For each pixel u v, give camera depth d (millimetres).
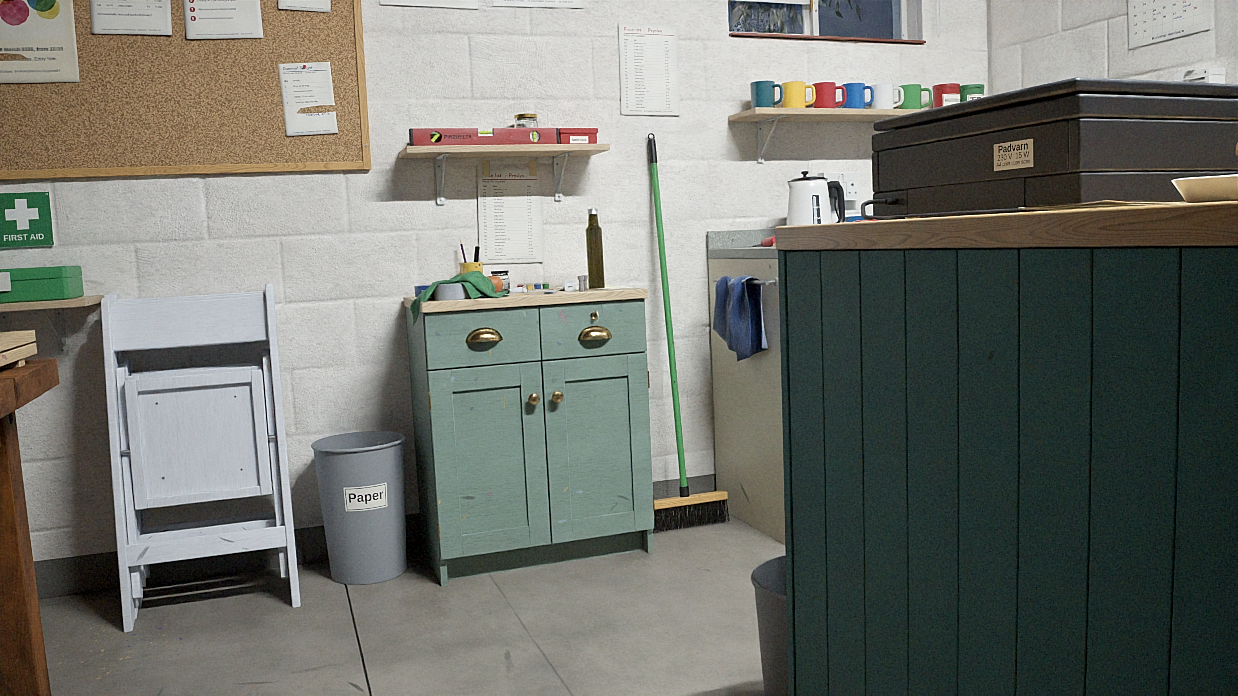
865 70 3443
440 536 2656
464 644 2284
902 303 1179
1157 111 1129
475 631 2360
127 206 2678
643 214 3203
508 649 2245
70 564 2705
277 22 2757
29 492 2653
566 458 2761
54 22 2561
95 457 2707
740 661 2125
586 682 2057
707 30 3226
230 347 2803
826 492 1382
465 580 2731
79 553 2711
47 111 2576
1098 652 920
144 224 2697
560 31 3058
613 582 2664
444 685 2069
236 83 2734
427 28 2916
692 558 2835
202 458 2567
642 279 3224
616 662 2150
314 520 2927
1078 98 1090
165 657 2263
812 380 1395
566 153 2958
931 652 1174
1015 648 1033
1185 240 791
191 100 2698
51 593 2694
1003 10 3532
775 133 3342
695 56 3218
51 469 2667
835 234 1297
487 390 2675
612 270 3185
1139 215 833
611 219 3168
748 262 3005
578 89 3092
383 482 2715
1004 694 1053
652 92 3173
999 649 1056
